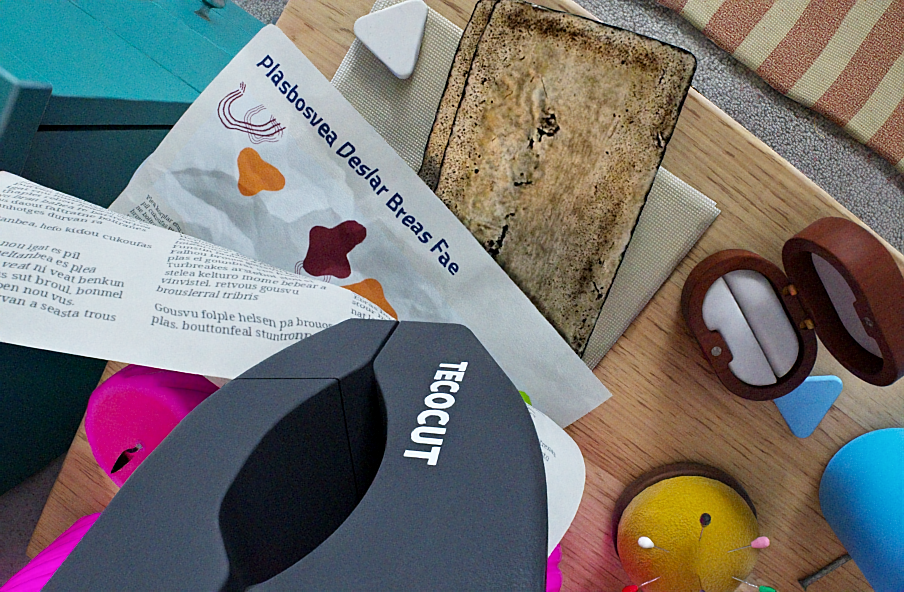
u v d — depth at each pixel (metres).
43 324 0.122
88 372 0.488
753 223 0.291
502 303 0.243
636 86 0.219
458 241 0.240
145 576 0.071
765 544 0.279
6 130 0.238
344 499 0.122
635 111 0.221
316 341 0.127
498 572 0.070
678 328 0.311
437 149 0.259
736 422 0.319
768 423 0.316
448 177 0.238
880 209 0.949
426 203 0.238
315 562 0.072
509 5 0.217
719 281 0.283
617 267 0.237
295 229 0.246
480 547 0.073
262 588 0.069
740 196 0.289
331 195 0.241
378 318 0.153
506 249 0.243
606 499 0.344
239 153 0.242
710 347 0.290
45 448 0.498
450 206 0.241
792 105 0.932
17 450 0.451
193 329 0.134
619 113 0.222
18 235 0.135
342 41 0.301
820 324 0.272
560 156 0.230
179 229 0.256
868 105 0.901
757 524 0.307
